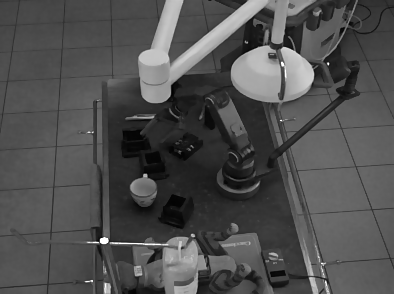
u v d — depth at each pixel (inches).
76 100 140.73
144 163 85.10
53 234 115.87
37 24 160.27
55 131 134.08
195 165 89.46
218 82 101.69
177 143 90.34
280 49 56.92
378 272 110.19
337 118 136.69
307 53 133.20
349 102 140.07
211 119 92.25
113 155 90.81
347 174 125.65
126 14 163.16
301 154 129.39
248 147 79.75
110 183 87.22
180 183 87.19
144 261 77.85
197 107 97.68
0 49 153.34
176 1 43.08
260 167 84.72
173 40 155.60
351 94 81.55
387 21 160.82
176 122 86.13
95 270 79.55
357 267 110.89
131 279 71.56
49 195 122.15
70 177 125.28
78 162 128.02
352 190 122.83
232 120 77.60
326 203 120.65
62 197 121.81
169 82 39.81
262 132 93.93
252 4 45.90
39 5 166.03
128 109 97.40
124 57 151.10
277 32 53.02
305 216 85.23
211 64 149.22
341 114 137.45
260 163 89.69
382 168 126.71
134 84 101.40
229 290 75.05
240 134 78.25
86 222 117.71
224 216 83.29
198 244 75.75
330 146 130.90
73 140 132.25
